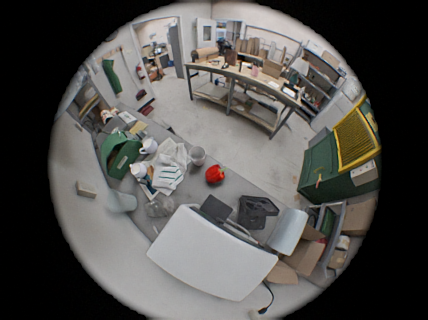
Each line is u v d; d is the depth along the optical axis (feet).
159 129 2.135
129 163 1.711
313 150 4.564
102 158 1.247
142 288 0.365
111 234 0.737
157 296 0.367
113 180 1.647
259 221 1.402
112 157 1.366
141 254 0.873
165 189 1.648
